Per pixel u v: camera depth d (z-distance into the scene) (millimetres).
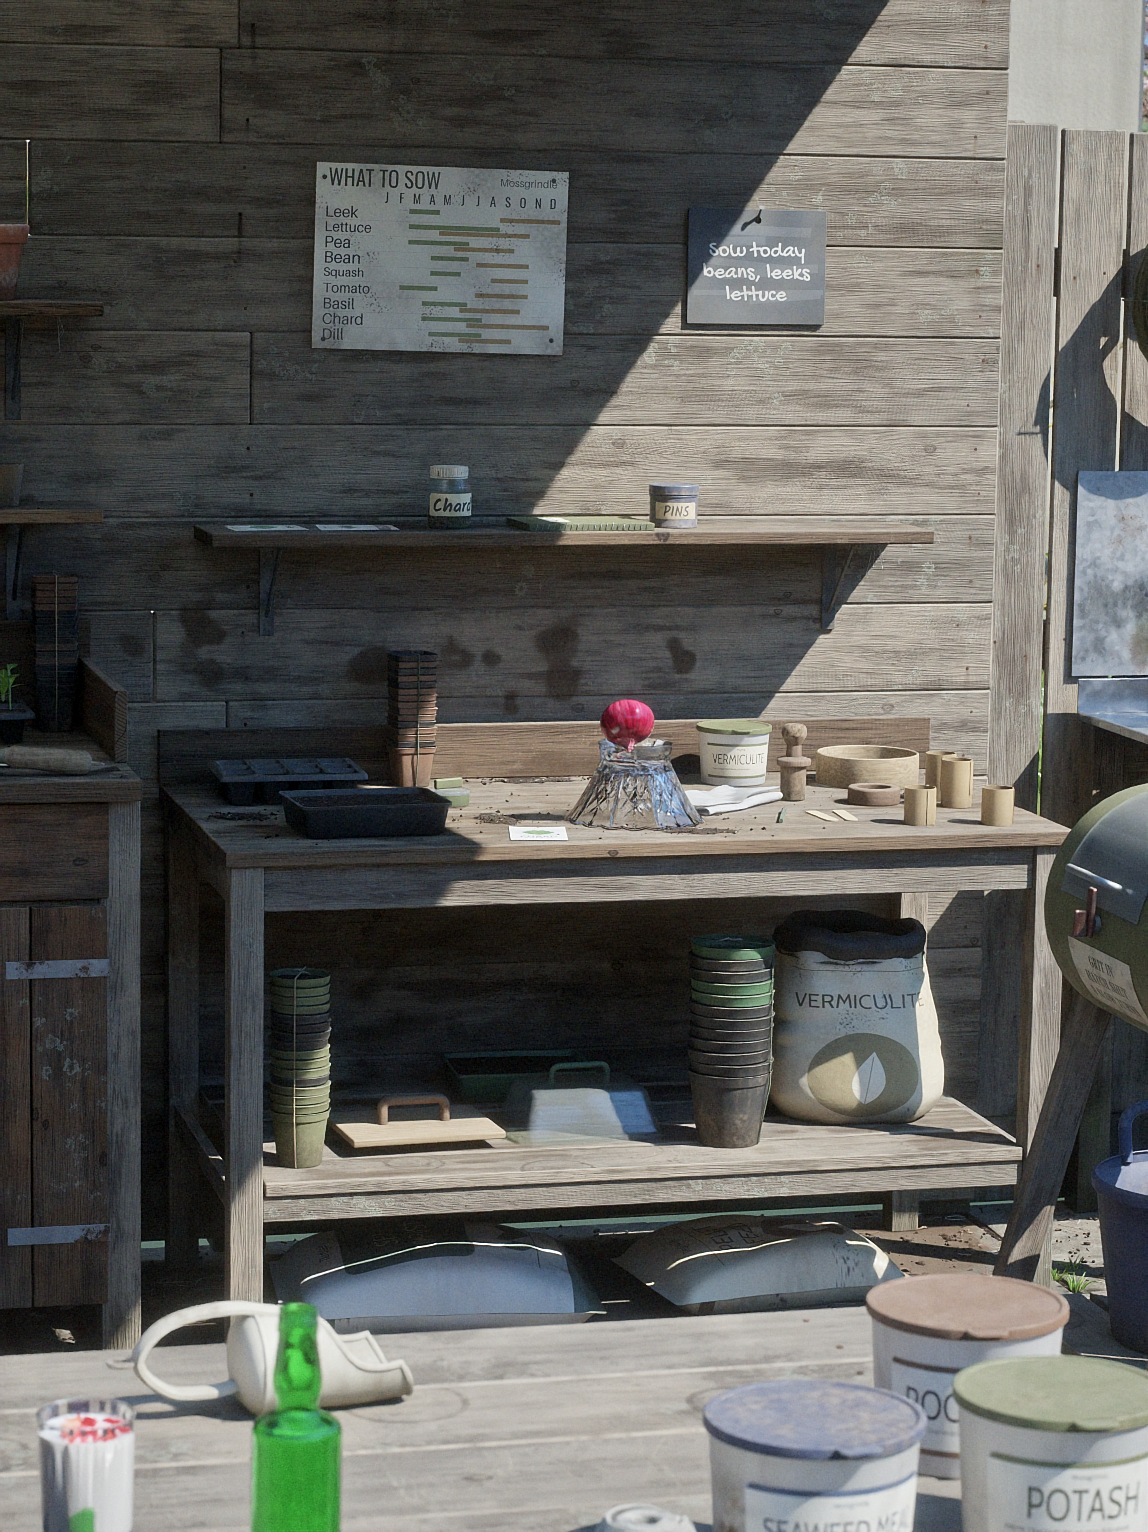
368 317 6140
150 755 6160
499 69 6143
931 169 6350
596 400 6262
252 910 5530
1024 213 6498
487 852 5596
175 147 6031
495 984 6361
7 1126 5553
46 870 5514
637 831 5749
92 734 5919
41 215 5994
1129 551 6624
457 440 6213
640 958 6421
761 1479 2554
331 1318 5831
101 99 5991
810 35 6264
